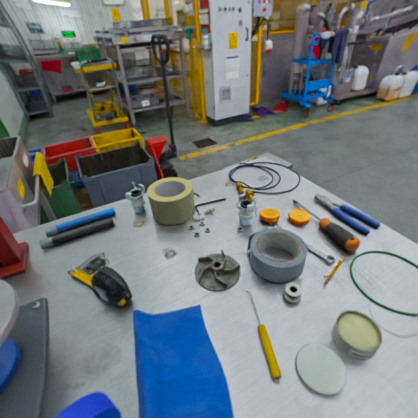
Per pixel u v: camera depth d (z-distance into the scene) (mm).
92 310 476
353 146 3032
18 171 1099
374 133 3325
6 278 544
